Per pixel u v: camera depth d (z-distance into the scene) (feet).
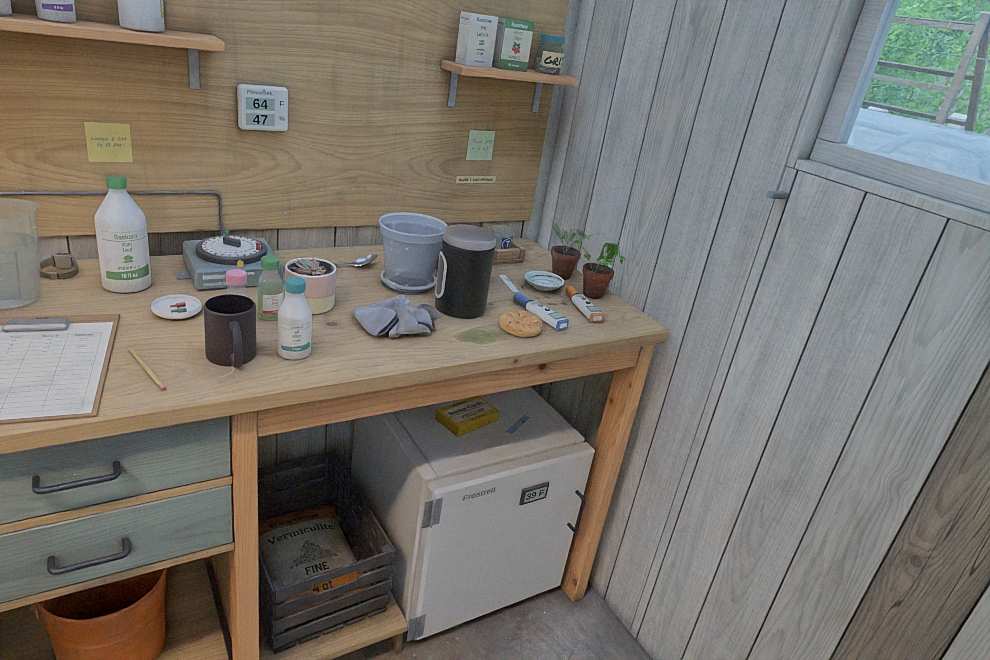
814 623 4.321
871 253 3.751
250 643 4.297
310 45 4.638
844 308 3.920
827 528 4.168
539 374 4.570
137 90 4.241
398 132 5.246
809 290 4.099
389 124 5.180
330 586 5.177
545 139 6.049
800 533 4.338
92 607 4.814
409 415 5.538
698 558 5.136
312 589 5.116
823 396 4.095
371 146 5.186
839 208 3.881
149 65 4.214
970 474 3.439
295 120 4.811
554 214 6.251
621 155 5.390
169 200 4.624
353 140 5.092
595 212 5.739
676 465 5.231
